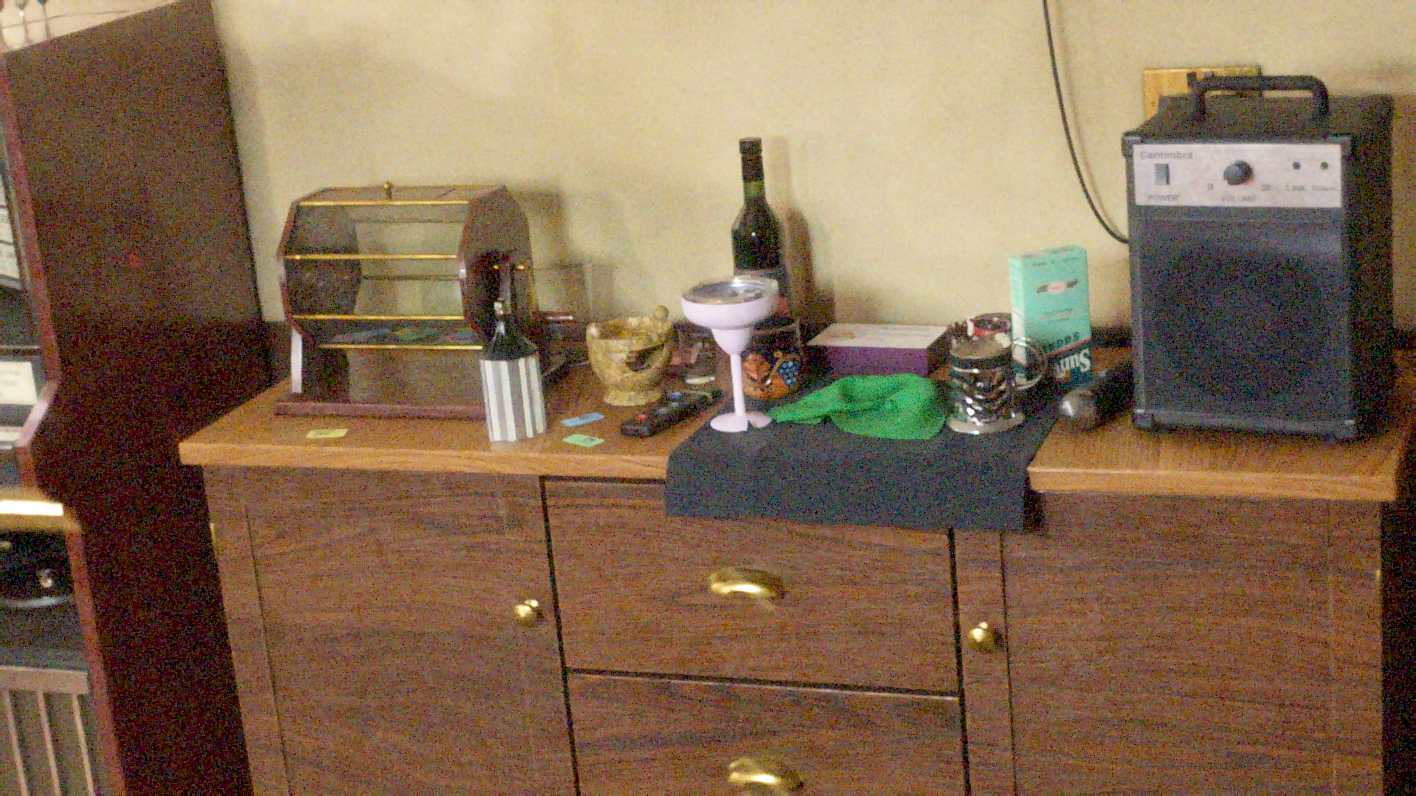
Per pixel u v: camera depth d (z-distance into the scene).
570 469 2.957
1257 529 2.704
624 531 2.980
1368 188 2.682
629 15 3.294
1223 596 2.748
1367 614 2.691
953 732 2.911
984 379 2.860
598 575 3.012
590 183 3.390
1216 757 2.812
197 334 3.453
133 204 3.297
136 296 3.308
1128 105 3.100
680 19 3.271
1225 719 2.793
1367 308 2.711
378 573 3.130
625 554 2.990
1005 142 3.170
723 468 2.871
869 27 3.185
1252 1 3.008
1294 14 2.995
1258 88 2.738
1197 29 3.041
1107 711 2.841
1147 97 3.079
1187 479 2.694
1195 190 2.697
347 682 3.200
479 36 3.379
